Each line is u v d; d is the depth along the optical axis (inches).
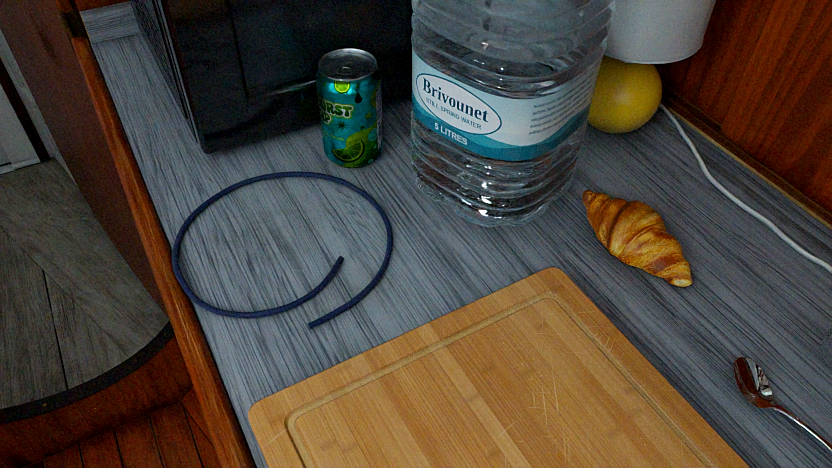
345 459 18.56
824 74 24.68
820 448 19.92
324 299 23.61
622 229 24.32
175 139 29.86
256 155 29.16
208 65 25.50
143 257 56.64
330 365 21.70
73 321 66.14
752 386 21.07
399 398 19.92
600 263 24.99
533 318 22.07
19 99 76.85
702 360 22.03
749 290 24.17
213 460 56.27
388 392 20.05
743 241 25.89
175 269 23.96
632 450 18.87
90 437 57.28
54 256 72.14
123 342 64.48
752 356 22.17
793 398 21.09
